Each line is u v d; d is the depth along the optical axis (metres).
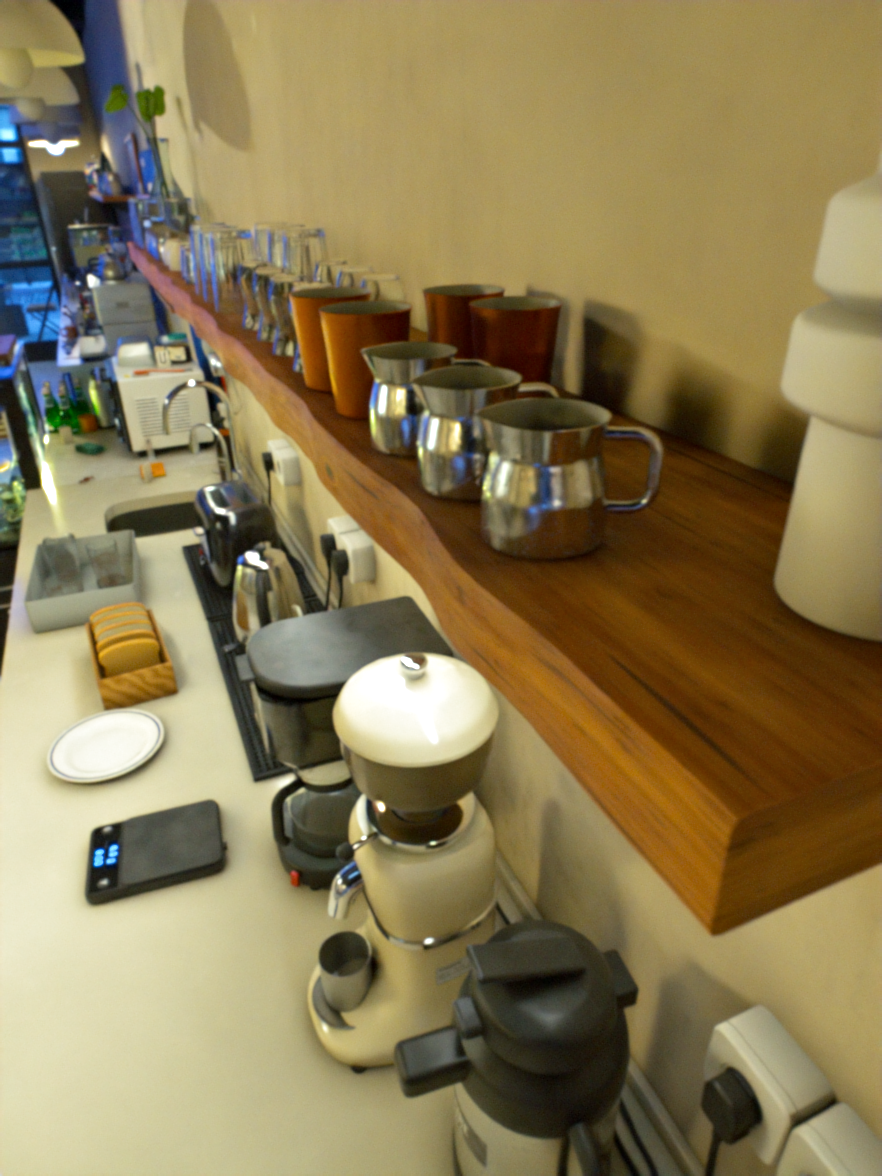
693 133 0.494
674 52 0.494
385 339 0.588
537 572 0.379
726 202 0.480
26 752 1.381
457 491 0.457
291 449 1.905
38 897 1.099
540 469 0.369
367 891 0.820
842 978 0.528
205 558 1.937
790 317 0.454
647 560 0.388
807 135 0.419
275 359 0.841
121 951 1.019
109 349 4.420
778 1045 0.586
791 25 0.414
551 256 0.673
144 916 1.067
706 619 0.336
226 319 1.092
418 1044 0.650
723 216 0.485
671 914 0.716
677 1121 0.789
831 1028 0.548
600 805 0.311
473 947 0.617
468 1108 0.666
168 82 2.572
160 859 1.123
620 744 0.285
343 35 1.020
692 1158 0.765
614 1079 0.626
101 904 1.086
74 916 1.069
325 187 1.228
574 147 0.611
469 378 0.484
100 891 1.079
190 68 2.132
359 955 0.926
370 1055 0.862
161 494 2.513
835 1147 0.524
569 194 0.630
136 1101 0.852
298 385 0.733
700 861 0.254
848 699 0.283
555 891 0.959
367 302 0.637
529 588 0.364
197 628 1.751
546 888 0.984
